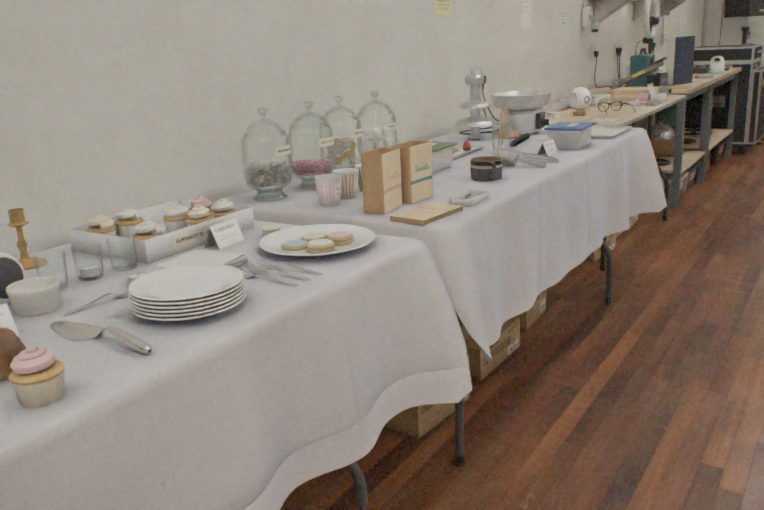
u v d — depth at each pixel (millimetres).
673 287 3426
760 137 6813
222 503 1134
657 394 2450
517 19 3892
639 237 4251
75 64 1760
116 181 1894
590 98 3955
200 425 1093
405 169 1948
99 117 1831
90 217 1841
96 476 949
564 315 3158
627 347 2816
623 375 2593
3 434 881
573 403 2418
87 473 938
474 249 1828
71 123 1768
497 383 2581
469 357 2601
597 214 2661
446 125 3360
